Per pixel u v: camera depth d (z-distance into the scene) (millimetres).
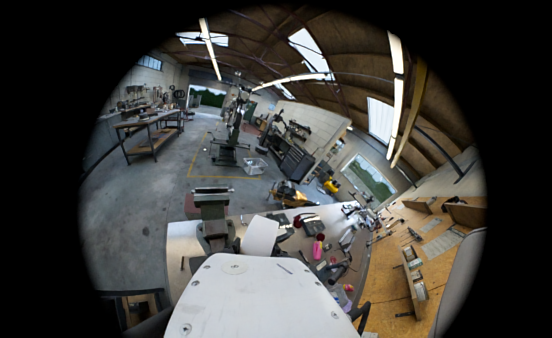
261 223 160
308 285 53
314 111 2141
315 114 2145
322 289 50
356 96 1465
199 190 270
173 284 155
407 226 633
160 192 843
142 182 667
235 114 1328
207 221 268
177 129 1476
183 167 1300
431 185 614
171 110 915
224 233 281
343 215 1161
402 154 1661
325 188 4395
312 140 2431
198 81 2070
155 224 641
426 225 349
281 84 3359
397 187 2208
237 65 2086
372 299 311
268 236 146
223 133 1647
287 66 1529
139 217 510
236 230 407
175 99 2062
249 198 1728
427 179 855
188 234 281
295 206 1964
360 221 1473
